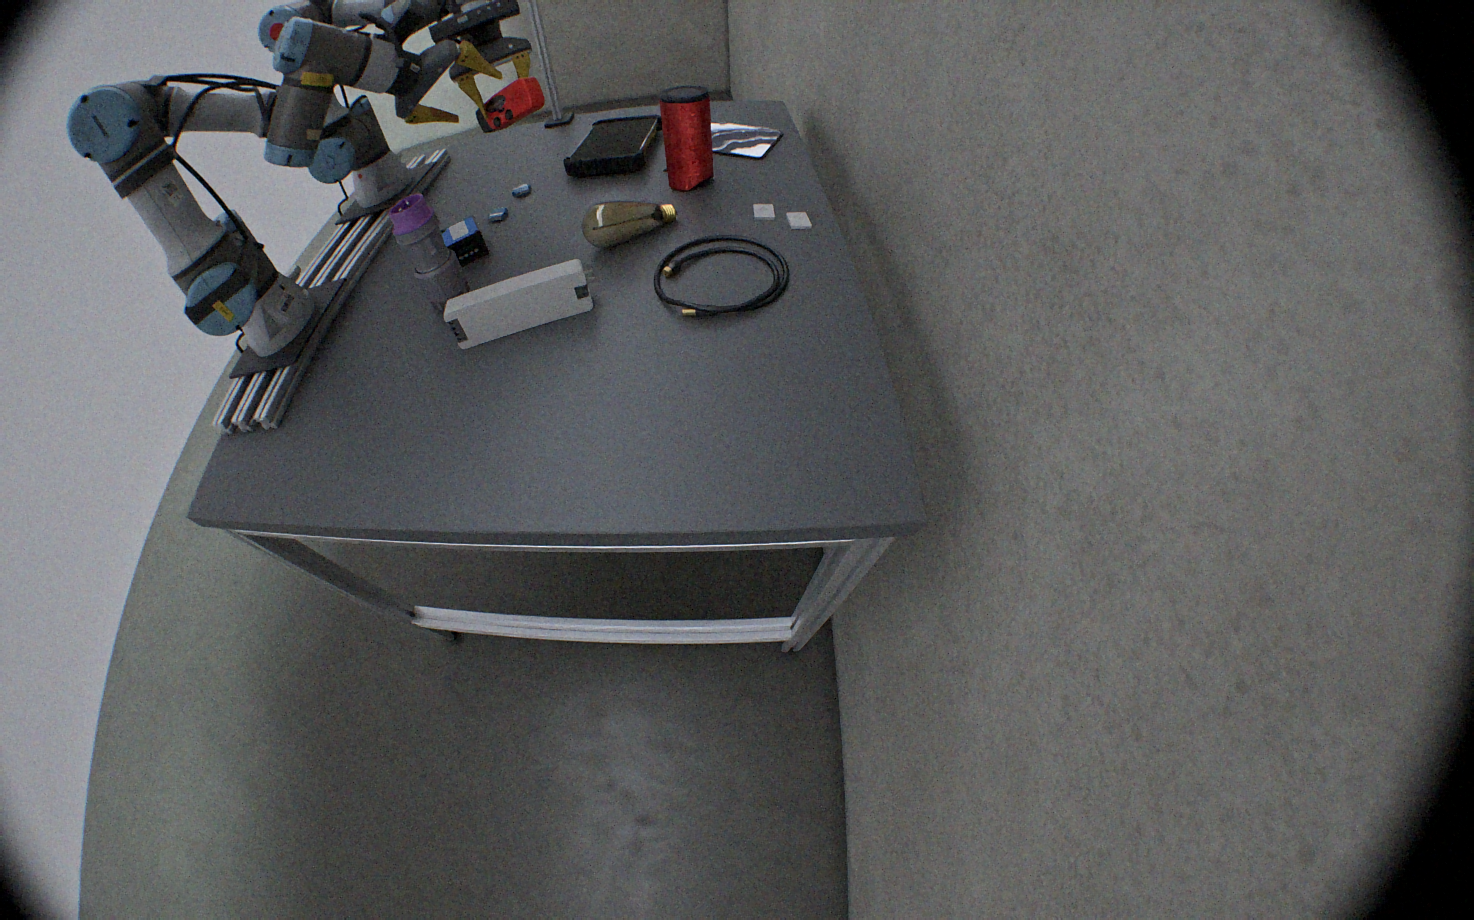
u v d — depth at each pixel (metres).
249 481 0.459
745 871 0.825
